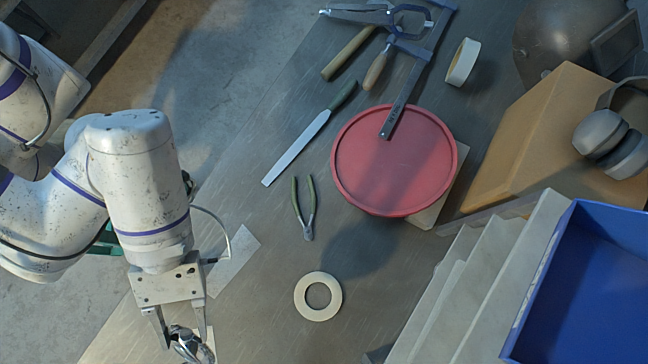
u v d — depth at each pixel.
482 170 1.073
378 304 1.057
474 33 1.189
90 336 1.887
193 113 2.073
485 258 0.723
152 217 0.558
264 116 1.136
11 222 0.575
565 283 0.564
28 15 1.814
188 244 0.610
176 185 0.573
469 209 1.049
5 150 0.871
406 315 1.054
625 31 0.962
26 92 0.836
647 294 0.564
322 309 1.050
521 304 0.561
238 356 1.030
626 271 0.568
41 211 0.599
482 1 1.206
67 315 1.901
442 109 1.149
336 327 1.046
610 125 0.773
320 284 1.060
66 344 1.880
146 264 0.588
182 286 0.645
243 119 2.073
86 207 0.619
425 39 1.183
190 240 0.619
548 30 0.987
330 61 1.166
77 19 1.880
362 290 1.062
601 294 0.563
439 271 0.856
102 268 1.939
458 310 0.708
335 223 1.090
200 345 0.706
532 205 0.622
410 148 1.071
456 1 1.205
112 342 1.030
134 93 2.085
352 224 1.090
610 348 0.551
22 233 0.585
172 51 2.126
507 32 1.191
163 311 1.045
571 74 0.881
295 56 1.167
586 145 0.790
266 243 1.078
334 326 1.046
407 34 1.126
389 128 1.081
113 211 0.558
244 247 1.073
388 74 1.163
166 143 0.547
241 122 2.070
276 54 2.134
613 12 0.961
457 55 1.141
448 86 1.160
